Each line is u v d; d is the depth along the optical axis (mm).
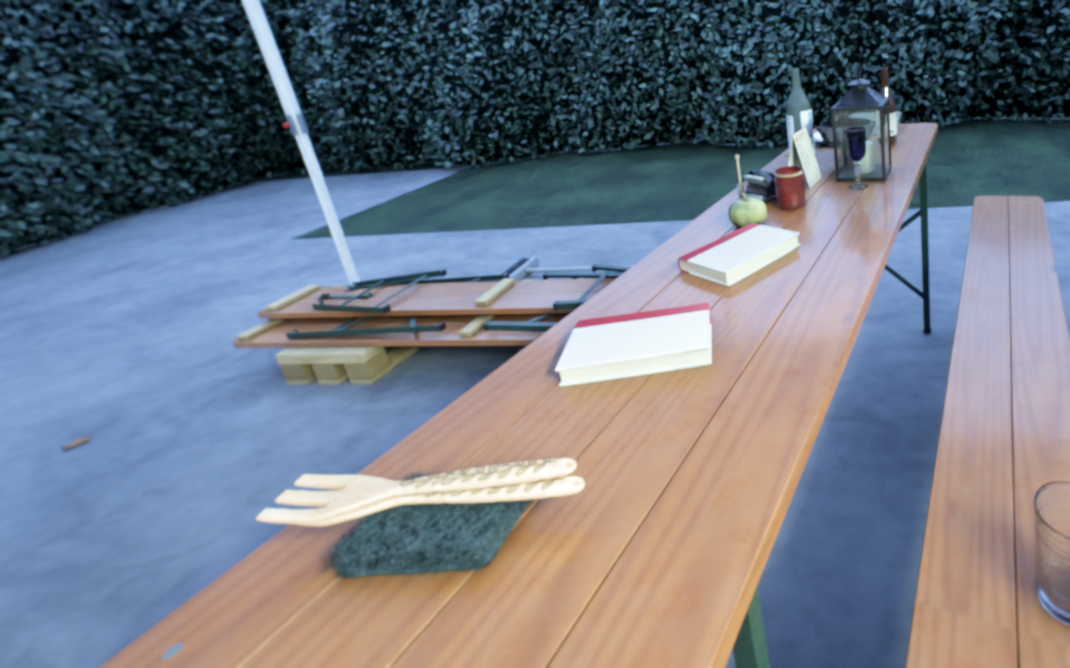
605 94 6022
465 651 450
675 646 435
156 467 1919
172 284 3644
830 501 1479
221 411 2192
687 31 5309
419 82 6135
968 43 5203
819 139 2109
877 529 1383
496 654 445
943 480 927
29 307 3536
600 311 988
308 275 3538
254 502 1707
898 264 2804
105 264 4238
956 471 941
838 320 875
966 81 5584
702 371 783
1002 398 1101
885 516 1416
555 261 3330
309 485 581
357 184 6127
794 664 1113
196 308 3216
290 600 512
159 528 1656
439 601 493
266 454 1913
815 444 1684
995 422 1040
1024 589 743
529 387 788
